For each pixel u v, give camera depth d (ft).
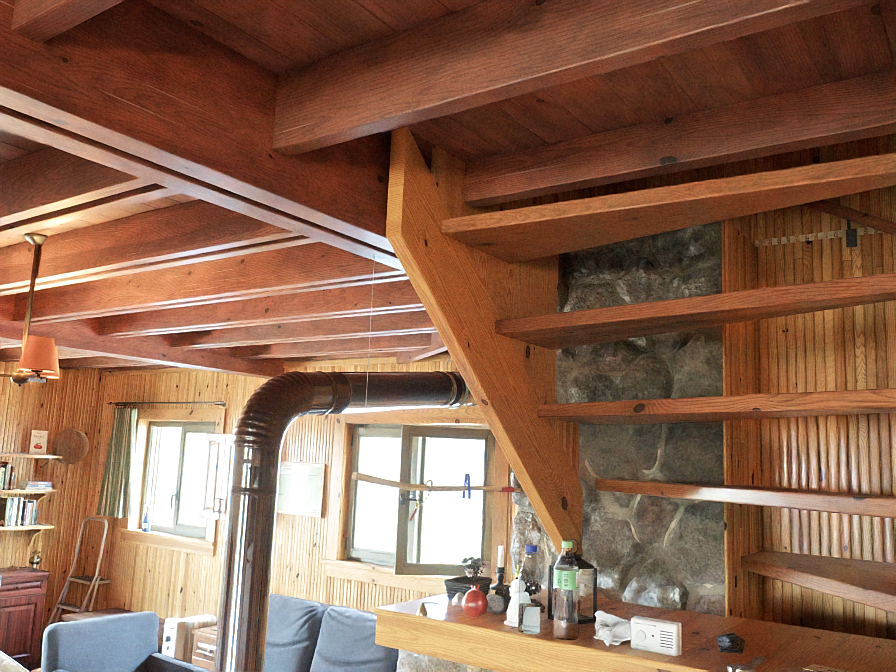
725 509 8.121
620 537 8.746
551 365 8.590
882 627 8.419
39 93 4.345
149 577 21.932
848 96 5.500
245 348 18.533
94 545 23.666
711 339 8.508
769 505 6.591
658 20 4.088
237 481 6.879
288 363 19.925
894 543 8.485
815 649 6.674
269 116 5.735
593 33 4.304
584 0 4.370
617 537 8.761
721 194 5.706
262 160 5.657
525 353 8.133
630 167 6.387
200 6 4.982
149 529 22.262
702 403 6.590
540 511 8.382
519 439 7.926
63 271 10.293
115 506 22.613
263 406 7.029
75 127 4.686
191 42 5.202
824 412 5.963
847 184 5.379
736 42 5.125
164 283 11.972
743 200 5.785
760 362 9.554
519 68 4.558
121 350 16.345
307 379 7.454
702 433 8.371
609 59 4.256
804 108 5.661
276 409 7.067
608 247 9.336
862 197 9.168
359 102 5.284
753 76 5.555
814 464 9.039
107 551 23.243
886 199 9.018
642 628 6.369
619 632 6.566
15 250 11.148
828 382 9.083
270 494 6.923
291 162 5.892
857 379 8.917
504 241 7.137
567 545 6.766
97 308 12.950
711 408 6.512
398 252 6.661
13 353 21.382
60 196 7.186
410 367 17.691
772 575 7.794
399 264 7.633
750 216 9.889
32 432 22.528
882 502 5.631
